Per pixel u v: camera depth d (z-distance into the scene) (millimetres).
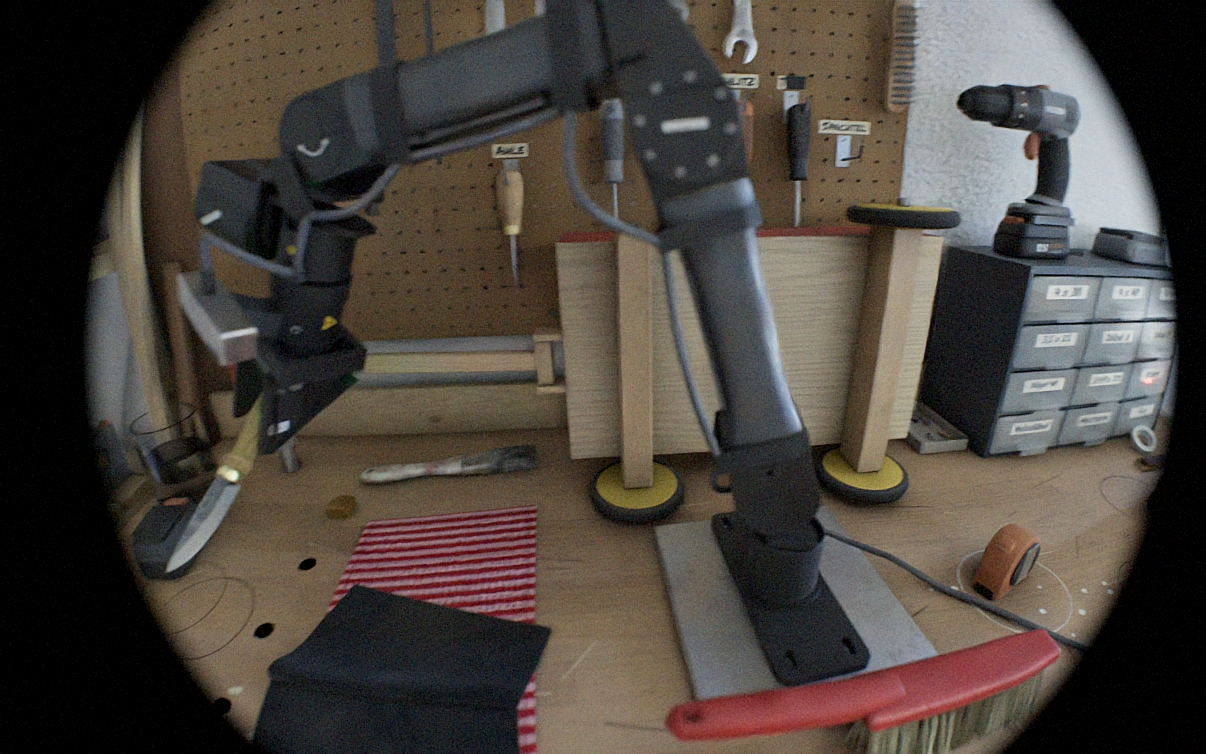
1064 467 560
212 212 317
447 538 486
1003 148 638
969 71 599
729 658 344
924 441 641
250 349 301
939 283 706
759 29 551
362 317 641
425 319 649
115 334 641
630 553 469
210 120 535
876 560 445
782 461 334
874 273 484
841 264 497
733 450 330
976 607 379
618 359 509
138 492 589
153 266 611
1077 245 698
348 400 672
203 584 406
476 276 633
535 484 579
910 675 270
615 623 391
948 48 587
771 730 246
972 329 610
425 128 289
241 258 292
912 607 388
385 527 500
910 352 538
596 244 473
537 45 261
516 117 299
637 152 261
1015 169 650
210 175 311
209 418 701
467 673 338
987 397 586
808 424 561
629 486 519
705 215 280
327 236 325
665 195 281
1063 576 394
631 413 489
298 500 544
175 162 566
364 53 529
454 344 689
